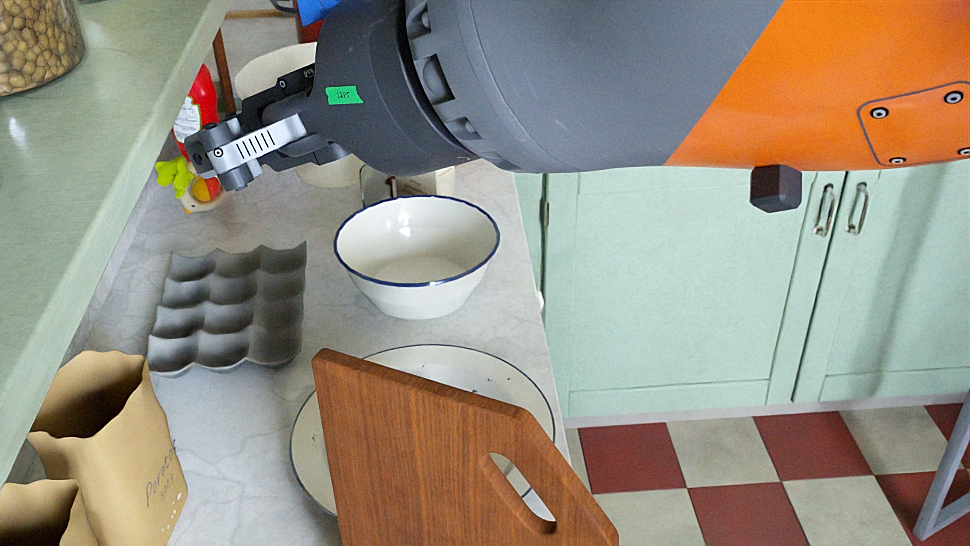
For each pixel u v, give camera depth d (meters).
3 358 0.311
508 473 0.772
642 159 0.278
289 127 0.349
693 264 1.701
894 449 1.964
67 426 0.699
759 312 1.780
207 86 1.153
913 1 0.194
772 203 0.255
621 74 0.242
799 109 0.224
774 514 1.826
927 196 1.651
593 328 1.773
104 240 0.390
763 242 1.683
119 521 0.677
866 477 1.901
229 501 0.771
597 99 0.254
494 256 1.068
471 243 1.034
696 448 1.976
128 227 1.093
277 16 1.631
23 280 0.349
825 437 1.997
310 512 0.760
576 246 1.657
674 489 1.883
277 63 1.239
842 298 1.765
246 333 0.916
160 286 1.029
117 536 0.687
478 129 0.290
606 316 1.758
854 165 0.245
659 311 1.760
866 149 0.233
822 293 1.754
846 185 1.617
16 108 0.477
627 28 0.229
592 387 1.863
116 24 0.579
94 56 0.535
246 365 0.915
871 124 0.222
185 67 0.535
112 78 0.508
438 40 0.279
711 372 1.864
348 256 0.994
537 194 1.601
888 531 1.787
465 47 0.272
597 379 1.851
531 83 0.264
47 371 0.327
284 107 0.343
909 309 1.805
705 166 0.273
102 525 0.681
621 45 0.234
